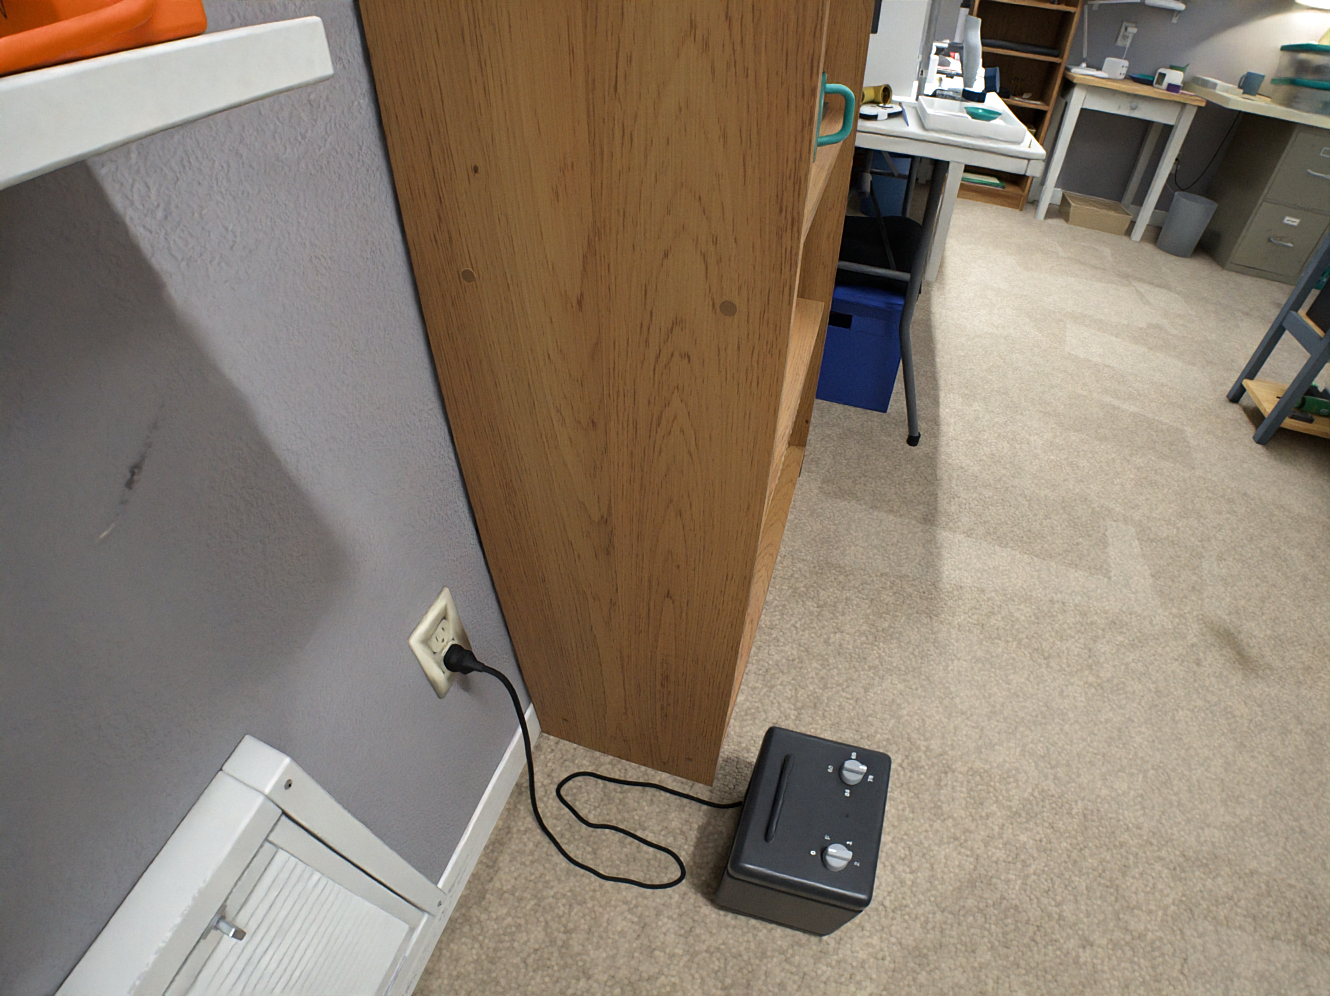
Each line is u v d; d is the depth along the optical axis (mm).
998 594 1156
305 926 421
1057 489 1371
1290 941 667
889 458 1455
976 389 1671
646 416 476
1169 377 1749
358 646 502
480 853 829
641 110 325
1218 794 831
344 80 344
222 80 128
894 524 1300
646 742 870
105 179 232
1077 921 725
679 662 692
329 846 450
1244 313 2138
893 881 790
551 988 702
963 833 832
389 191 415
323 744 475
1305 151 2058
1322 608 1082
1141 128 2641
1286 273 2376
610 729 878
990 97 1317
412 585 567
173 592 318
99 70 102
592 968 722
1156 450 1478
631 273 399
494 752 831
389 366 469
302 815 395
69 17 112
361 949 507
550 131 349
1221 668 999
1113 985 662
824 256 1058
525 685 895
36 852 251
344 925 470
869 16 781
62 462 244
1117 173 2821
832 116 842
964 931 732
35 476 233
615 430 495
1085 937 709
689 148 332
